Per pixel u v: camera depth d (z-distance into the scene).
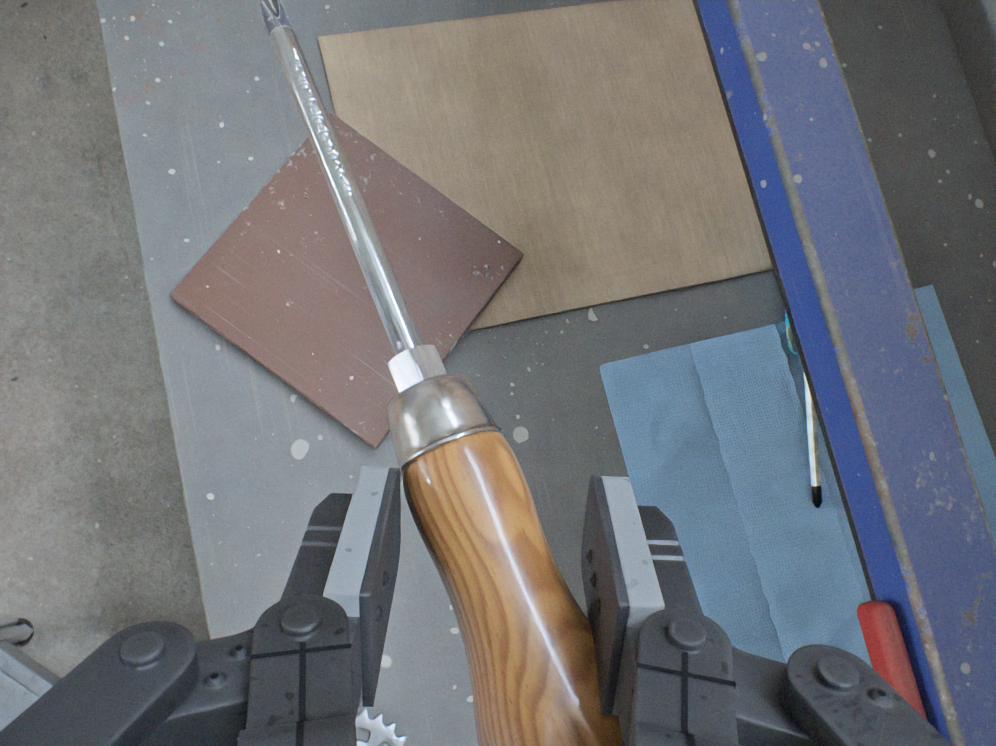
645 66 0.538
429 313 0.468
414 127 0.502
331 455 0.461
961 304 0.549
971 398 0.536
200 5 0.498
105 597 1.109
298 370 0.453
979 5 0.630
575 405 0.491
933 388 0.291
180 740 0.096
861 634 0.493
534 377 0.490
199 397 0.455
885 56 0.577
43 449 1.131
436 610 0.455
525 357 0.491
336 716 0.089
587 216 0.511
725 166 0.534
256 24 0.502
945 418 0.289
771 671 0.106
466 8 0.528
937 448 0.286
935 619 0.274
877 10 0.583
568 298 0.498
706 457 0.497
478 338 0.488
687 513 0.489
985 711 0.271
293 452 0.458
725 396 0.507
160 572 1.127
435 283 0.472
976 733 0.269
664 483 0.490
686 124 0.535
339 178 0.166
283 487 0.454
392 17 0.518
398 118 0.502
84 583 1.108
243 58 0.496
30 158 1.201
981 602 0.278
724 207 0.528
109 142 1.225
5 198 1.185
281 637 0.100
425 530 0.139
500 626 0.130
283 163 0.488
